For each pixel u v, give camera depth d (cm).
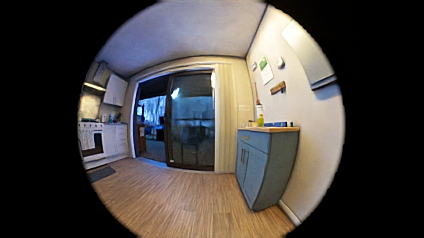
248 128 87.4
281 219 22.2
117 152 116.9
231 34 91.3
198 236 24.2
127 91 166.4
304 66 25.4
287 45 33.5
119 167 91.7
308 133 36.7
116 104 131.4
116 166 88.6
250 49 118.2
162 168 152.3
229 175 143.4
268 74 88.0
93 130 46.4
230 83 150.5
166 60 158.3
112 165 82.8
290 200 32.1
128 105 164.7
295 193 31.2
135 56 100.7
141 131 211.7
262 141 59.2
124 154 145.3
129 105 164.4
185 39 103.0
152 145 340.6
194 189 100.7
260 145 61.8
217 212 57.2
